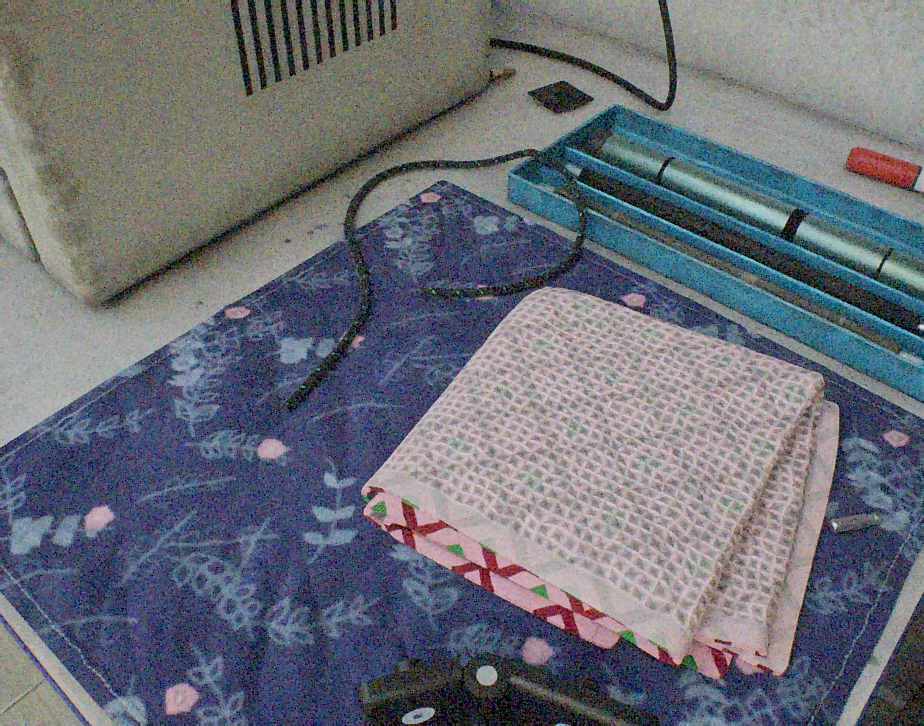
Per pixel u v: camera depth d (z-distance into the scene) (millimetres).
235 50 467
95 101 416
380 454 410
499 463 374
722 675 327
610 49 742
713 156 591
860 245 494
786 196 569
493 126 641
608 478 370
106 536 374
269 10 471
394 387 442
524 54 733
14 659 1115
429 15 576
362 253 524
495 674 290
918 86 609
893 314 469
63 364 455
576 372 417
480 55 640
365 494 381
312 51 511
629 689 327
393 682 287
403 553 370
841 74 643
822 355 464
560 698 284
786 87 678
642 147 568
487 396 404
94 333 473
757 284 485
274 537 375
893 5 590
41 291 499
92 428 420
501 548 347
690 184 546
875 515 378
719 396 406
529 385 410
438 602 353
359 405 431
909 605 354
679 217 534
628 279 508
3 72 375
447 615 349
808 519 379
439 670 290
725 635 328
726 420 396
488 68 657
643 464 376
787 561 357
